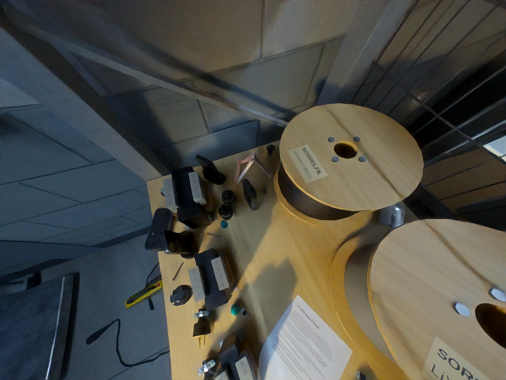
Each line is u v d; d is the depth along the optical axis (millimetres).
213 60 446
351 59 490
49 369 971
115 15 341
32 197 646
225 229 520
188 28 382
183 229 523
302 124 455
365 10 432
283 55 498
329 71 603
